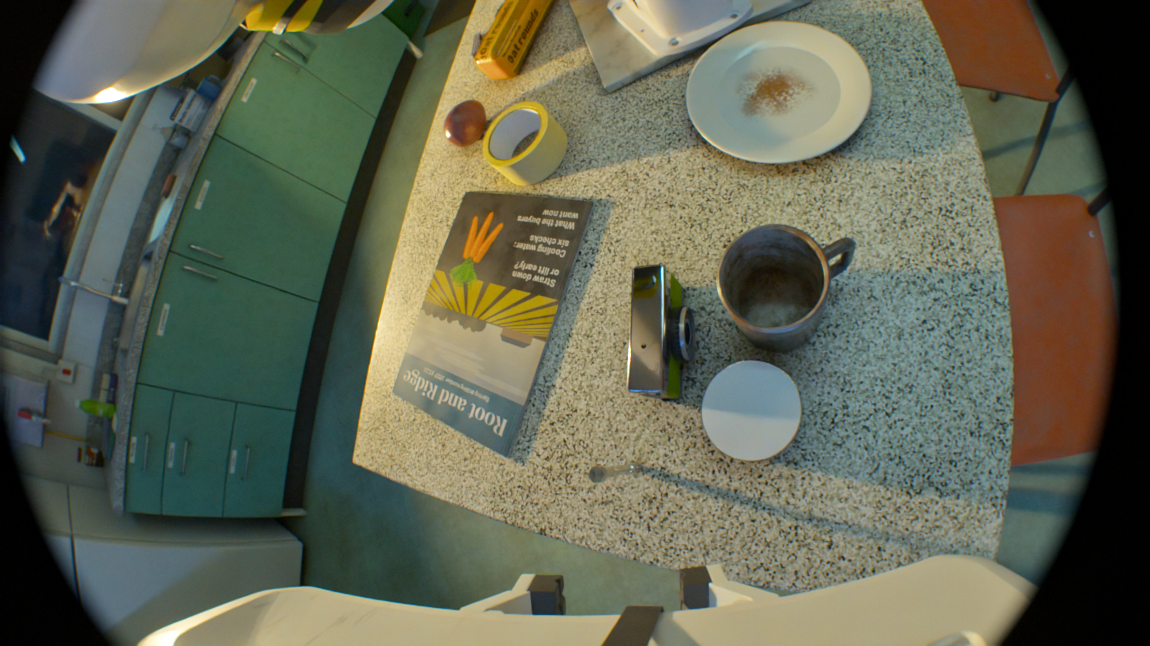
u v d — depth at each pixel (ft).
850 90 1.176
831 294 1.109
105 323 4.478
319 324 6.279
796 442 1.051
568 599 3.510
